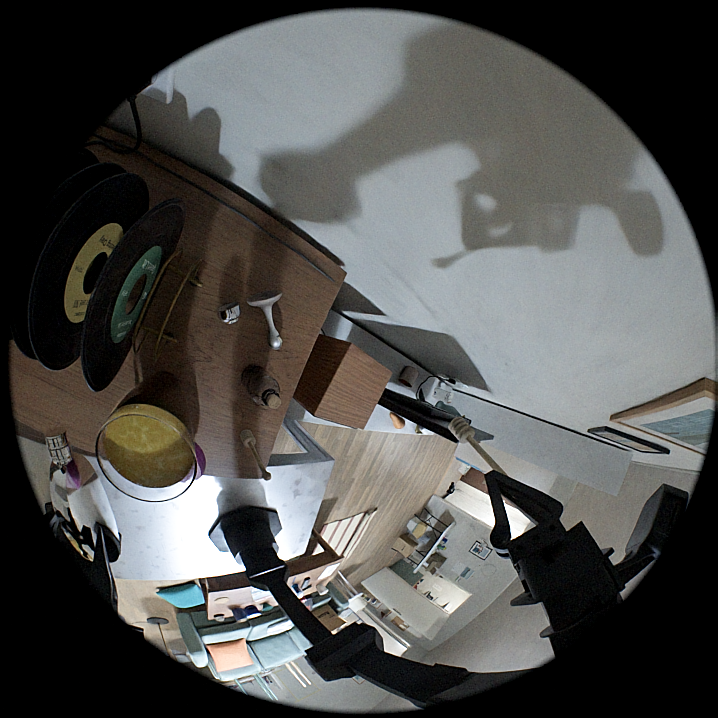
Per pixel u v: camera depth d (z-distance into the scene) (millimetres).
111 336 88
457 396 1623
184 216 126
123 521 183
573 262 127
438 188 140
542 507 89
